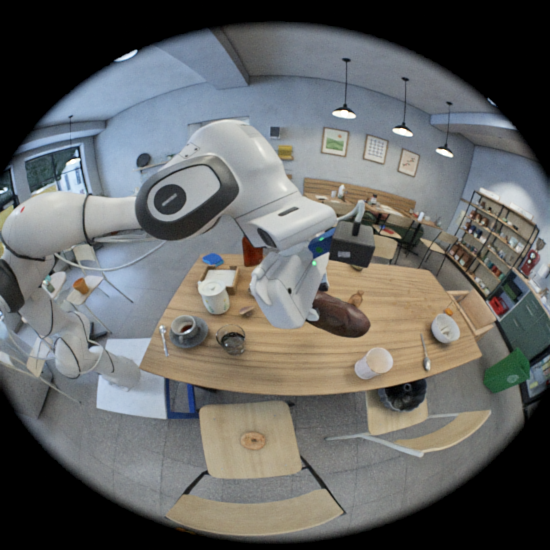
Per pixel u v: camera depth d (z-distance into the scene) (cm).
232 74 78.3
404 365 43.0
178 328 50.1
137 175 229.3
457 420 23.2
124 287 163.4
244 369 44.1
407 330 54.1
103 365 35.0
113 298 148.3
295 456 37.9
